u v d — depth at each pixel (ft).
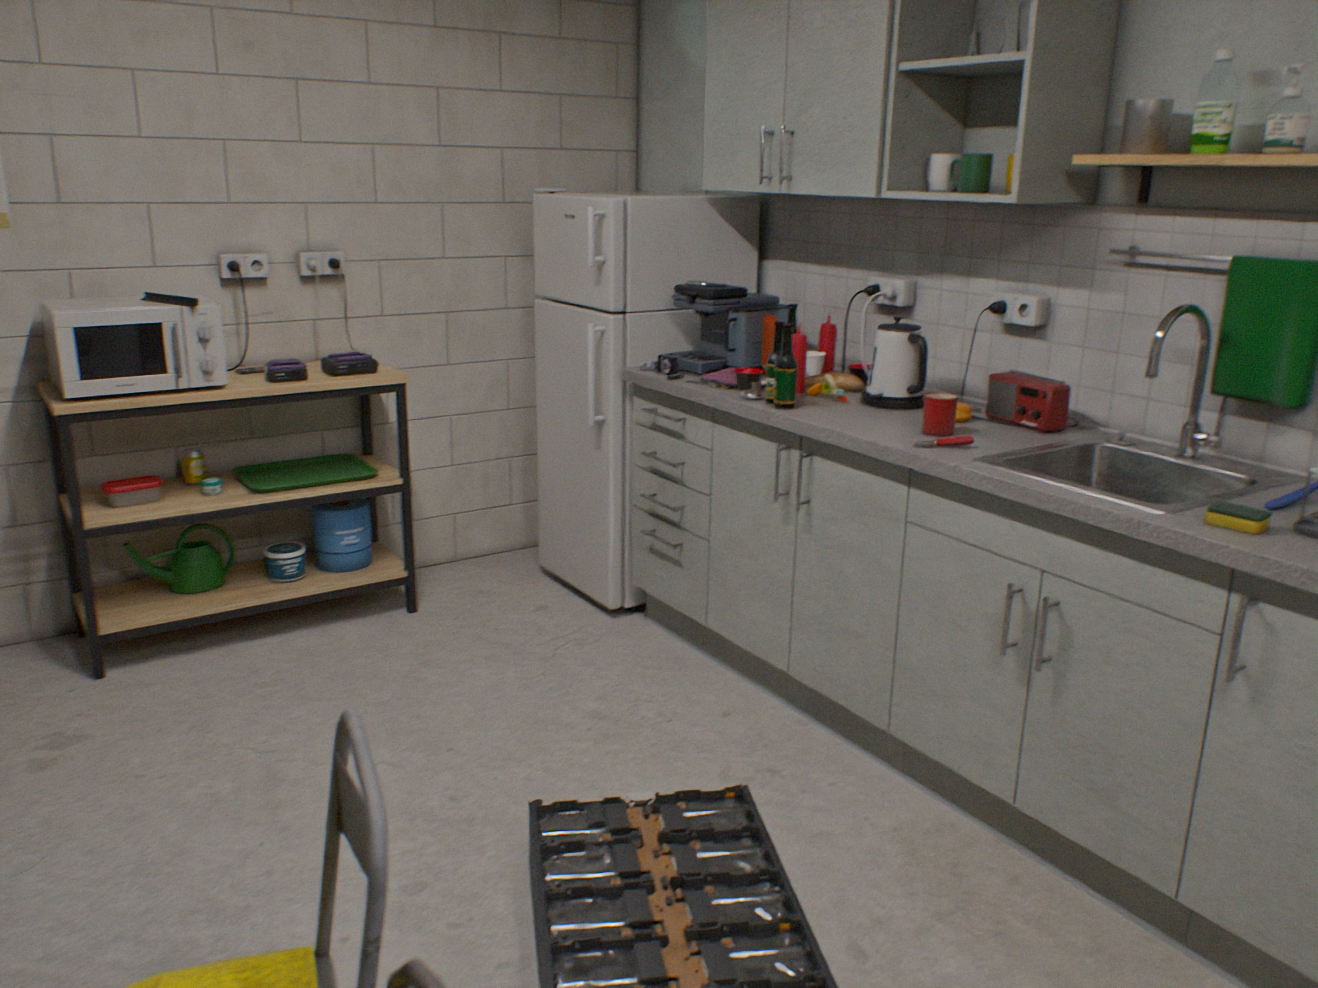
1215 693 6.791
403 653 11.853
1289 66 7.307
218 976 5.012
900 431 9.135
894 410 9.938
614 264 11.642
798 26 10.229
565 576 13.568
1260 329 7.887
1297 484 7.751
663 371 11.452
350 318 13.057
